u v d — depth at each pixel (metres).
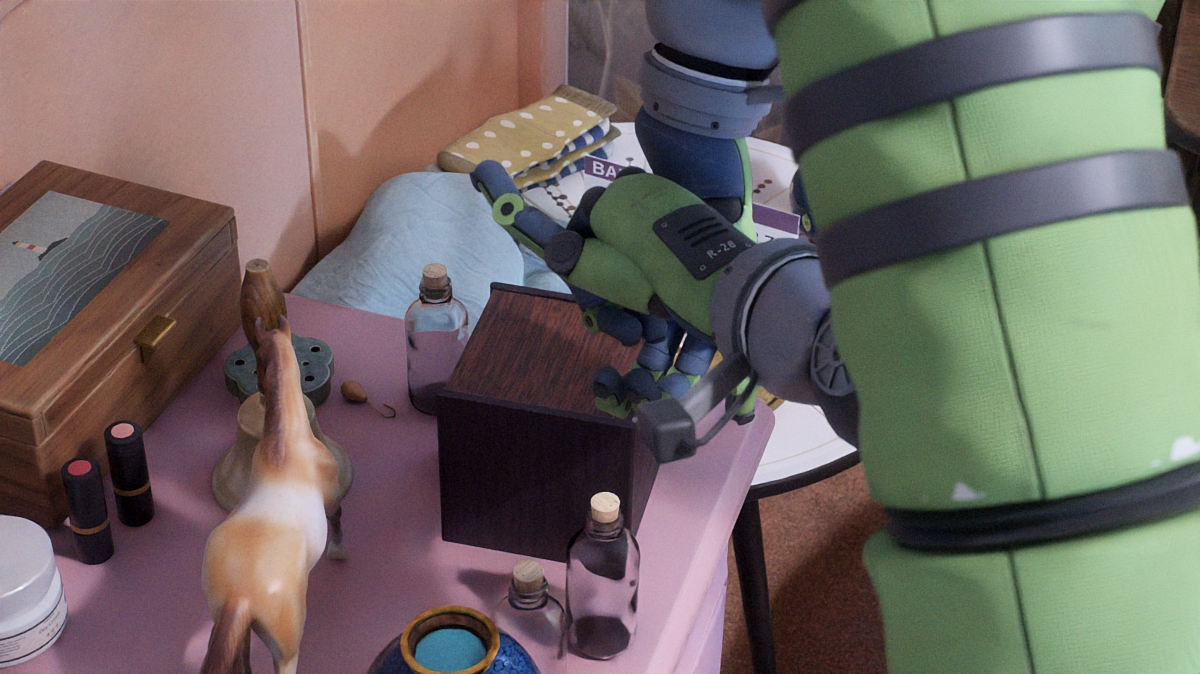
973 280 0.473
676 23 0.900
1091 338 0.470
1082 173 0.472
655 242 0.869
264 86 1.668
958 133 0.476
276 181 1.733
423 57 2.108
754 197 1.971
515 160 1.915
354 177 1.989
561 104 2.003
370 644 1.059
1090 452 0.463
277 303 1.073
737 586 2.196
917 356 0.481
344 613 1.077
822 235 0.508
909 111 0.480
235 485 1.134
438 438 1.080
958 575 0.473
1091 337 0.470
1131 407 0.465
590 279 0.889
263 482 0.981
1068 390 0.466
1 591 1.005
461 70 2.234
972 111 0.473
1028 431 0.465
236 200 1.662
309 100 1.762
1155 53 0.500
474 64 2.273
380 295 1.670
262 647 1.054
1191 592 0.462
